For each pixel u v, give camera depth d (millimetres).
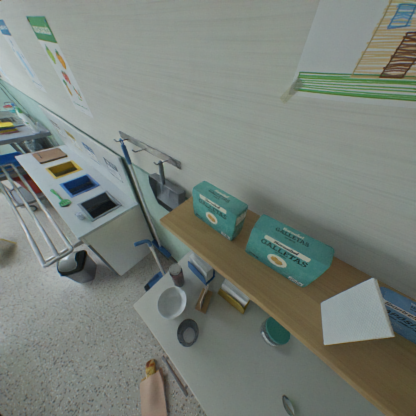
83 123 1333
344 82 280
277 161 426
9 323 1472
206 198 434
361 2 236
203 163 624
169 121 623
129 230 1522
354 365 296
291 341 691
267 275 399
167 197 916
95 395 1184
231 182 580
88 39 686
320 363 651
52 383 1227
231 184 586
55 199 1450
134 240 1639
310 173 389
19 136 1999
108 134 1108
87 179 1743
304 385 610
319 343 313
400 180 301
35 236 2089
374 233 372
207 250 445
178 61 462
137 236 1644
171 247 1629
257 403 578
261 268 412
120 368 1268
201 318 738
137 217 1521
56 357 1317
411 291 393
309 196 421
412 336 313
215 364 637
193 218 527
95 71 782
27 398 1181
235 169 535
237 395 588
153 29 464
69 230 2159
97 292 1631
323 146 344
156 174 881
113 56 638
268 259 396
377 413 576
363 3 235
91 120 1175
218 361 643
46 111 1786
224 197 430
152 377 1194
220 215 430
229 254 438
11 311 1533
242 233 488
